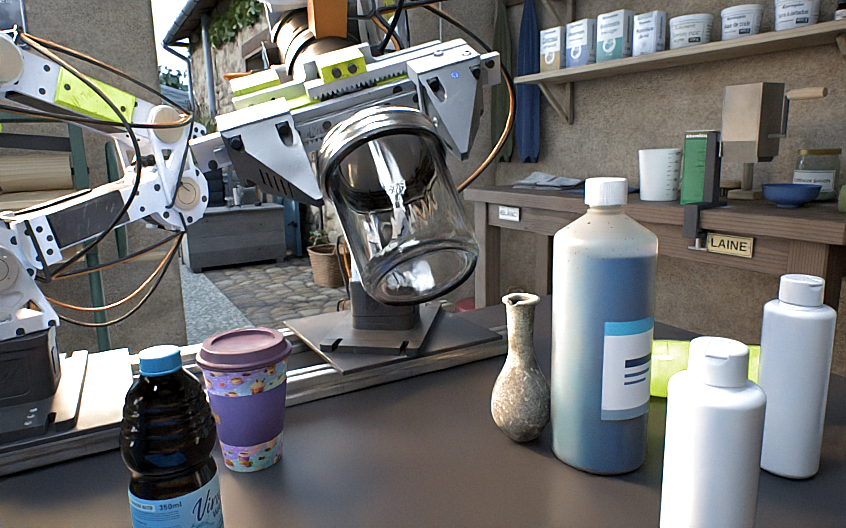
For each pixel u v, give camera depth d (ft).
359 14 1.615
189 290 13.770
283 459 1.773
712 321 6.241
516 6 8.275
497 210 7.020
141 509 1.145
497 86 8.488
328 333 2.581
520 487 1.593
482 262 7.357
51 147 5.255
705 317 6.291
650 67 6.150
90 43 6.356
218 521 1.230
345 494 1.585
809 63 5.059
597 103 7.184
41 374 1.886
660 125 6.437
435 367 2.416
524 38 7.929
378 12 1.539
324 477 1.670
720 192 5.600
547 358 2.526
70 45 6.261
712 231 4.597
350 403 2.145
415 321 2.575
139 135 2.204
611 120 7.024
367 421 2.001
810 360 1.508
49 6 6.087
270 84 1.195
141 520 1.152
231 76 1.326
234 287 13.902
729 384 1.038
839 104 4.895
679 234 4.861
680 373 1.138
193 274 15.568
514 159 8.775
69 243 1.981
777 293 5.576
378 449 1.814
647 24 5.886
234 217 15.909
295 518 1.489
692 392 1.057
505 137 2.282
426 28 8.251
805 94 3.931
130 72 6.551
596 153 7.351
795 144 5.271
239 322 11.118
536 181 7.087
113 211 2.106
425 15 8.209
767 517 1.436
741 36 5.033
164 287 7.104
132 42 6.527
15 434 1.692
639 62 5.735
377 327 2.500
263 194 18.989
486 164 2.384
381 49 1.432
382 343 2.333
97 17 6.335
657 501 1.513
